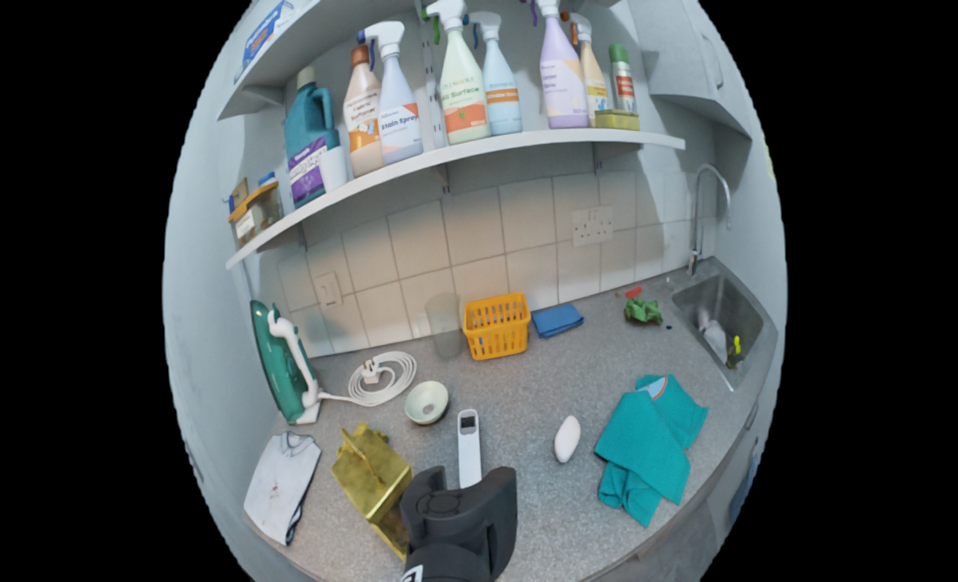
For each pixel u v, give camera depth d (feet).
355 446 0.821
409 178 2.109
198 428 0.910
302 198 1.636
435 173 1.422
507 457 1.430
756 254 1.370
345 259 2.276
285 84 1.580
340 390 2.132
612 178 2.164
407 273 2.366
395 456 0.954
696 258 2.182
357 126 1.511
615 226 2.324
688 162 2.085
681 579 1.156
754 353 0.997
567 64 1.244
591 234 2.310
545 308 2.571
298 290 2.334
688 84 1.162
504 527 0.612
